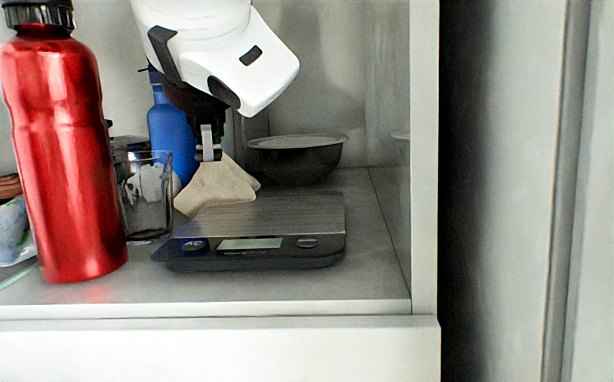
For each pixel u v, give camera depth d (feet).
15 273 1.219
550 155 0.638
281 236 1.249
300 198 1.685
